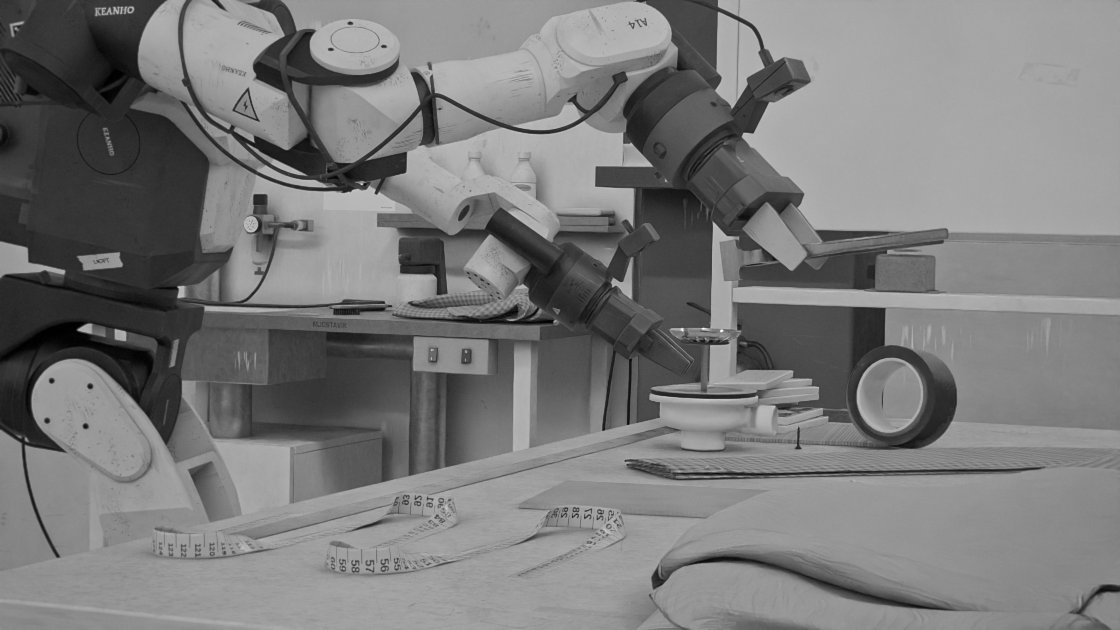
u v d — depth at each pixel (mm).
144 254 2117
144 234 2112
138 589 1403
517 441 4638
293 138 1885
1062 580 1406
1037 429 2654
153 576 1454
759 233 1892
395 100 1859
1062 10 2722
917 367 2334
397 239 5297
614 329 2572
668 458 2147
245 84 1867
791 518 1464
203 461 2238
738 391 2354
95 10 1935
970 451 2300
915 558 1440
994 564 1428
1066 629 1191
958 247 4392
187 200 2122
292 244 5408
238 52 1877
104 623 1332
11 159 2134
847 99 2830
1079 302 2726
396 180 2646
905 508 1498
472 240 5221
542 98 1920
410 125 1871
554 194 5137
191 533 1598
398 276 5300
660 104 1922
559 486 1955
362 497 1884
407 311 4770
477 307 4642
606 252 5092
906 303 2809
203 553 1530
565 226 5011
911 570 1306
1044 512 1458
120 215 2112
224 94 1881
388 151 1883
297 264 5404
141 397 2177
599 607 1372
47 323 2171
